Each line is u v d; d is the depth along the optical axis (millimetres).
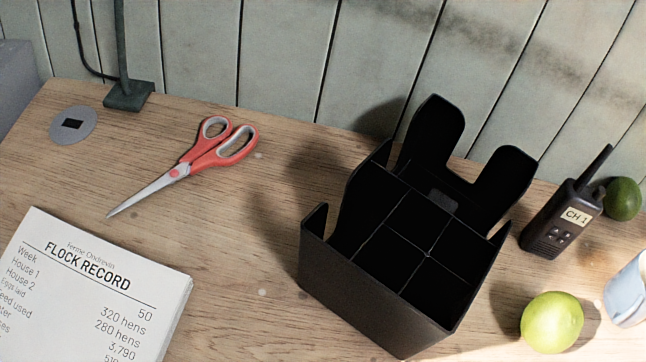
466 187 505
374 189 411
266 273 415
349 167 518
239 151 490
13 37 486
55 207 409
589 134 497
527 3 381
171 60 511
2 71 438
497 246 352
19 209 395
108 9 452
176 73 528
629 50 384
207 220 439
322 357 371
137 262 371
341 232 441
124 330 327
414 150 523
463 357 389
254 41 478
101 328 323
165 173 457
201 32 474
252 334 373
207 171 479
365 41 459
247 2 437
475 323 414
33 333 299
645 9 334
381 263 384
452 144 484
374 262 390
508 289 446
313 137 539
